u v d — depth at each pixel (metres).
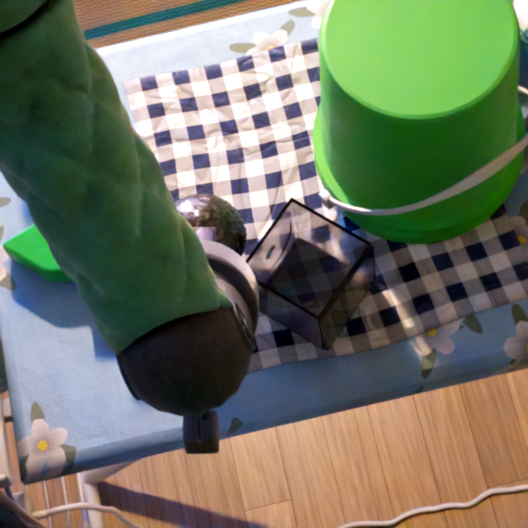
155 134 1.240
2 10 0.636
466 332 1.140
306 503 2.008
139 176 0.723
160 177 0.738
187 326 0.776
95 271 0.730
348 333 1.149
